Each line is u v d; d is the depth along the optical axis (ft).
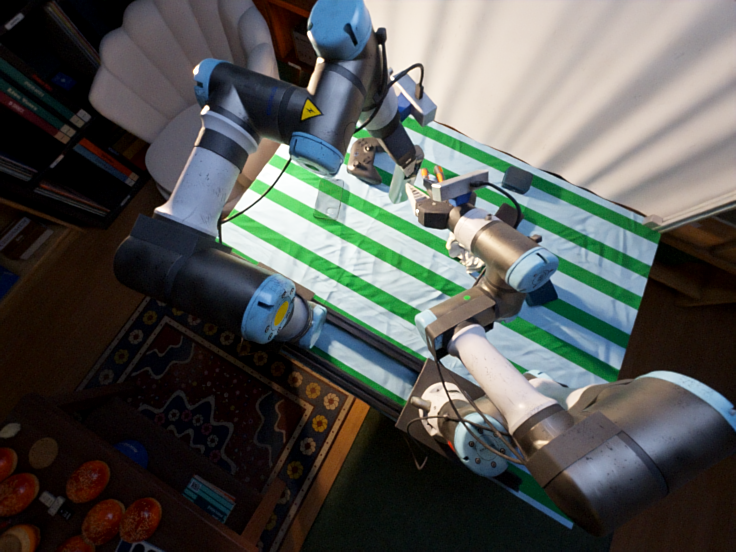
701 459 0.702
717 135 1.769
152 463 3.632
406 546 3.783
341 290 2.349
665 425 0.735
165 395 4.248
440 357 1.321
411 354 2.128
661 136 1.940
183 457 3.652
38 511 2.696
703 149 1.873
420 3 1.970
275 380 4.313
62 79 4.126
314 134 0.863
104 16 4.505
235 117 0.892
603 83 1.838
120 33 3.142
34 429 2.878
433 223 1.475
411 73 2.468
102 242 4.893
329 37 0.793
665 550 3.805
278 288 0.821
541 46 1.823
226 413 4.190
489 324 1.369
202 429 4.133
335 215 2.525
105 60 3.145
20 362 4.374
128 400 4.227
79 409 3.432
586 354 2.228
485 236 1.193
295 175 2.628
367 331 2.166
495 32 1.907
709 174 2.008
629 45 1.622
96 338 4.474
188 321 4.535
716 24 1.397
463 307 1.251
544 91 2.059
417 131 2.764
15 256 4.333
